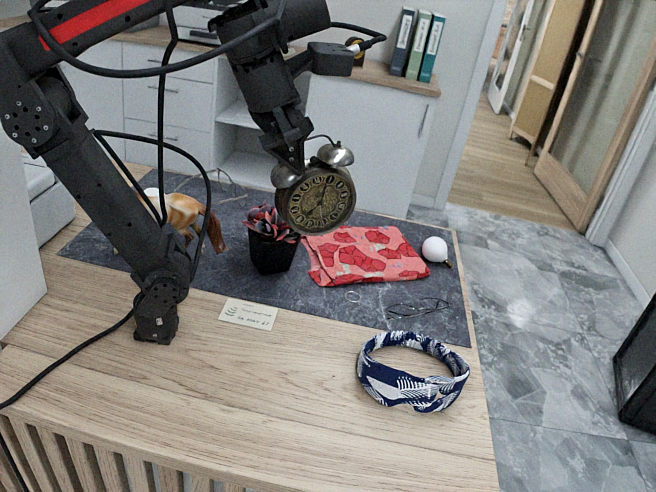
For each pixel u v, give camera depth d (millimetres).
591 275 2527
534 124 4218
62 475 653
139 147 2502
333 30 2446
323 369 671
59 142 481
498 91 5469
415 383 589
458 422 625
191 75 2255
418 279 900
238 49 460
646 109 2444
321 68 499
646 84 2432
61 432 531
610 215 2737
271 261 816
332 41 2478
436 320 804
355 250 924
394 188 2421
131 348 641
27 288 647
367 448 570
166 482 604
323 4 443
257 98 500
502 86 5271
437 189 2840
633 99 2530
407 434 597
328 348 708
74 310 681
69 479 657
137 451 522
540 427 1561
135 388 586
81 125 498
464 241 2610
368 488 523
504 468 1401
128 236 557
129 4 418
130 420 545
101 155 528
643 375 1587
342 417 605
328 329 744
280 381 639
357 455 559
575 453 1480
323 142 2346
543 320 2099
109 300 714
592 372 1842
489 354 1849
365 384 645
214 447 537
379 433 592
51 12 408
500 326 2013
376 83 2138
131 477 614
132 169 1099
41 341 619
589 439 1538
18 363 579
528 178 3685
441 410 639
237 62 473
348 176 625
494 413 1591
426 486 535
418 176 2814
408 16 2074
